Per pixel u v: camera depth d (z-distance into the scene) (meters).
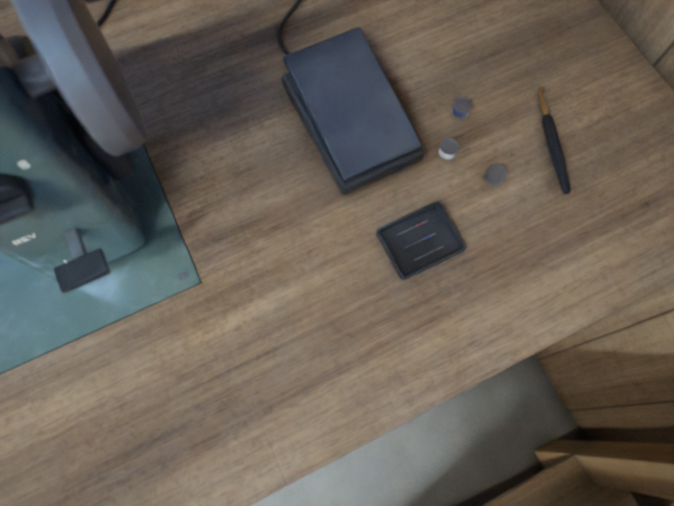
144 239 0.495
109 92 0.294
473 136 0.553
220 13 0.606
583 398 1.133
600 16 0.610
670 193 0.533
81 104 0.290
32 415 0.454
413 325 0.484
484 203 0.527
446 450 1.199
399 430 1.213
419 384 0.466
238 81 0.574
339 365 0.471
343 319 0.485
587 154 0.547
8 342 0.475
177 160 0.540
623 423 1.021
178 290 0.493
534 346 0.479
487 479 1.179
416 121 0.559
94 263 0.397
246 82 0.574
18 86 0.316
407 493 1.168
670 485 0.728
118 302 0.489
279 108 0.563
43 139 0.326
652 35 0.592
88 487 0.435
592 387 1.075
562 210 0.525
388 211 0.523
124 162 0.443
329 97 0.514
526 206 0.526
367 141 0.508
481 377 0.469
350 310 0.488
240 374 0.468
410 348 0.477
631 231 0.518
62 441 0.447
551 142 0.538
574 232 0.517
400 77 0.578
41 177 0.346
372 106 0.516
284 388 0.464
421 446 1.202
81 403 0.458
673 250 0.512
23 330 0.479
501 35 0.599
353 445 0.449
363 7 0.611
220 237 0.512
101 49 0.306
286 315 0.486
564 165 0.525
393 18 0.606
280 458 0.444
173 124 0.555
